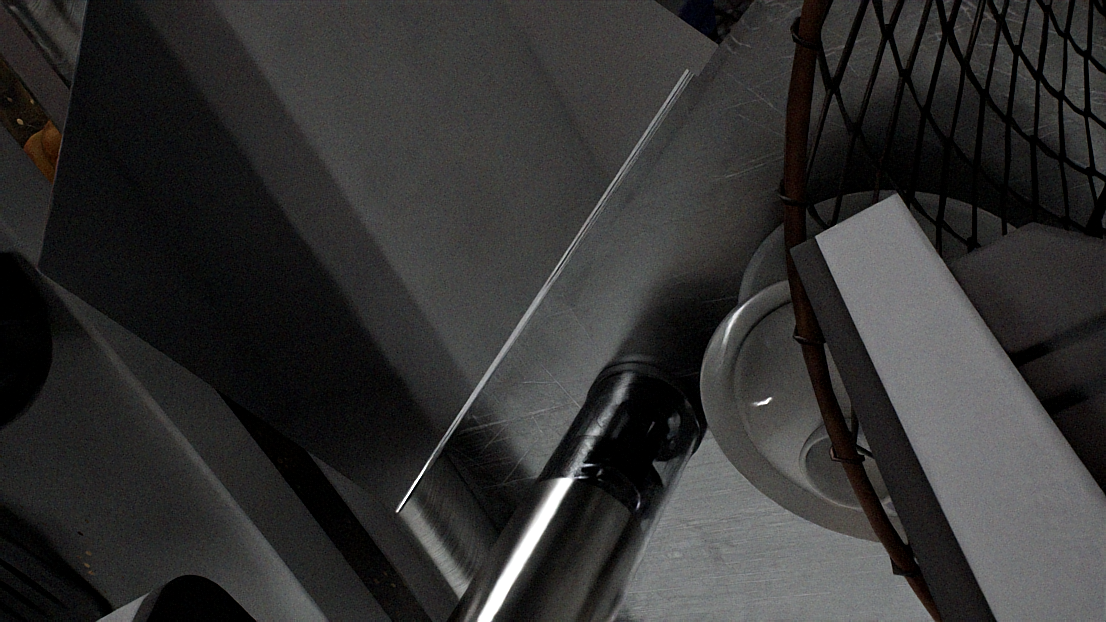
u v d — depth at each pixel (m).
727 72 0.390
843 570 0.496
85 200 0.290
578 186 0.229
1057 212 0.374
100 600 0.613
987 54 0.355
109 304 0.310
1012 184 0.374
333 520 0.793
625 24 0.205
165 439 0.510
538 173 0.231
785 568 0.509
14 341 0.472
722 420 0.391
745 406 0.376
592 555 0.398
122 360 0.495
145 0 0.247
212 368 0.309
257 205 0.268
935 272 0.058
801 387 0.355
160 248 0.289
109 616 0.083
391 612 0.827
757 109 0.393
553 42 0.213
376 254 0.261
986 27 0.351
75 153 0.282
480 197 0.240
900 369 0.053
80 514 0.573
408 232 0.254
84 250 0.301
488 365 0.267
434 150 0.238
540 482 0.429
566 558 0.393
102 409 0.515
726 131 0.402
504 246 0.245
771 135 0.396
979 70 0.358
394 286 0.265
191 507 0.532
